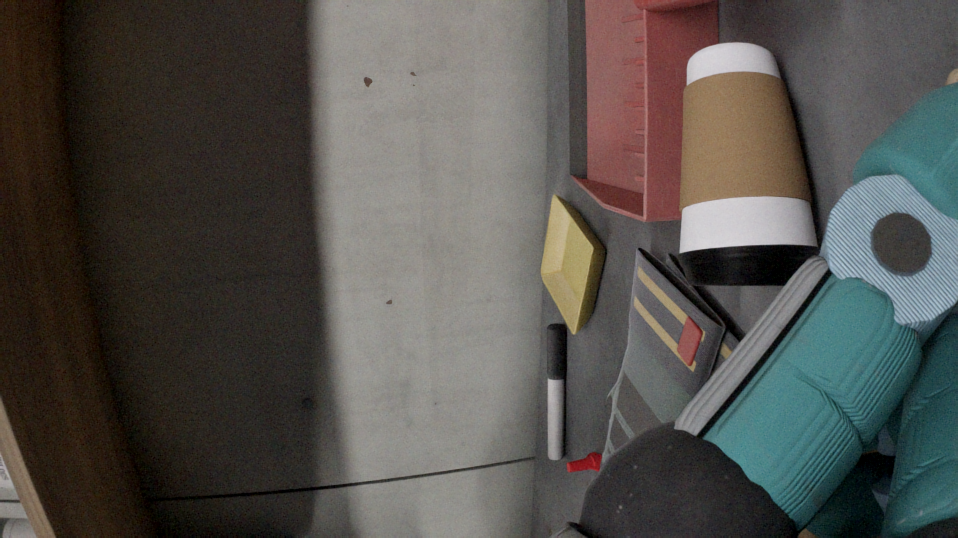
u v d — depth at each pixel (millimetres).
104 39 456
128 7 453
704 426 56
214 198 531
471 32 547
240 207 540
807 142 269
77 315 477
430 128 566
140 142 495
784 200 245
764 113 250
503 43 558
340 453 647
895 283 53
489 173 595
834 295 55
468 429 679
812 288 57
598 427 535
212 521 632
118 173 497
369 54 529
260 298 572
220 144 518
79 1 436
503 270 630
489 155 589
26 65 369
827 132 255
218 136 515
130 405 566
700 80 266
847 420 52
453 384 656
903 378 53
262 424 612
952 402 53
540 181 611
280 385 604
